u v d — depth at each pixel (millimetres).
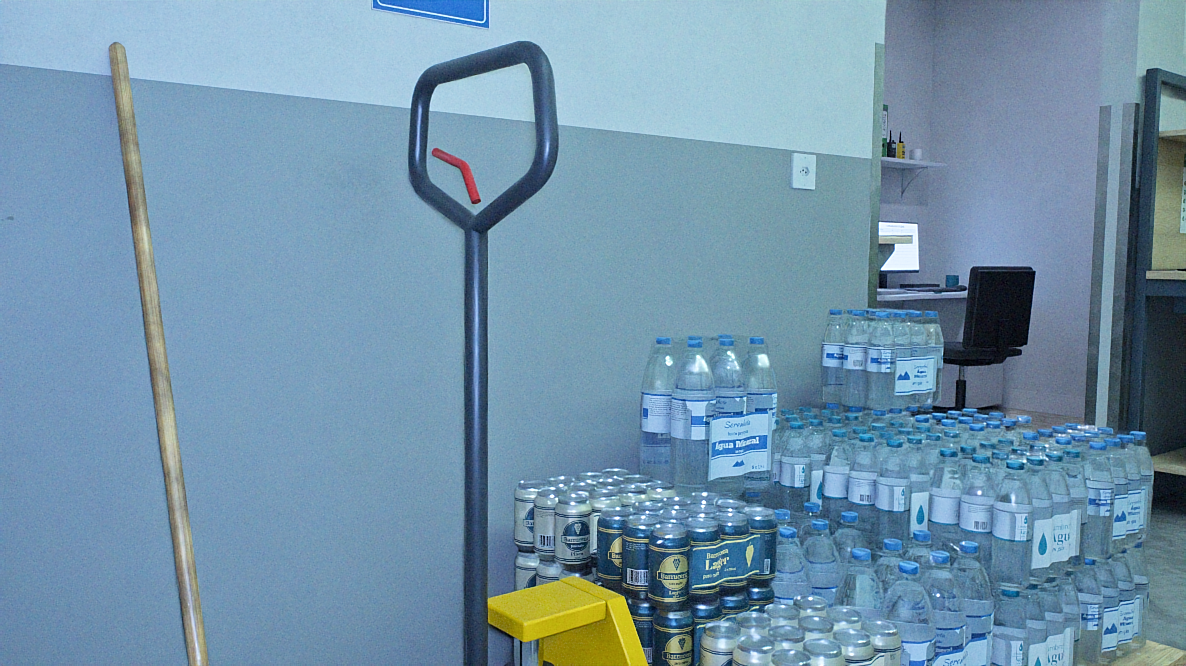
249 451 1624
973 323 5071
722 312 2297
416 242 1789
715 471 1930
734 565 1594
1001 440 1931
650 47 2104
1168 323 3860
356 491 1749
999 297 5110
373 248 1737
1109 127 3615
